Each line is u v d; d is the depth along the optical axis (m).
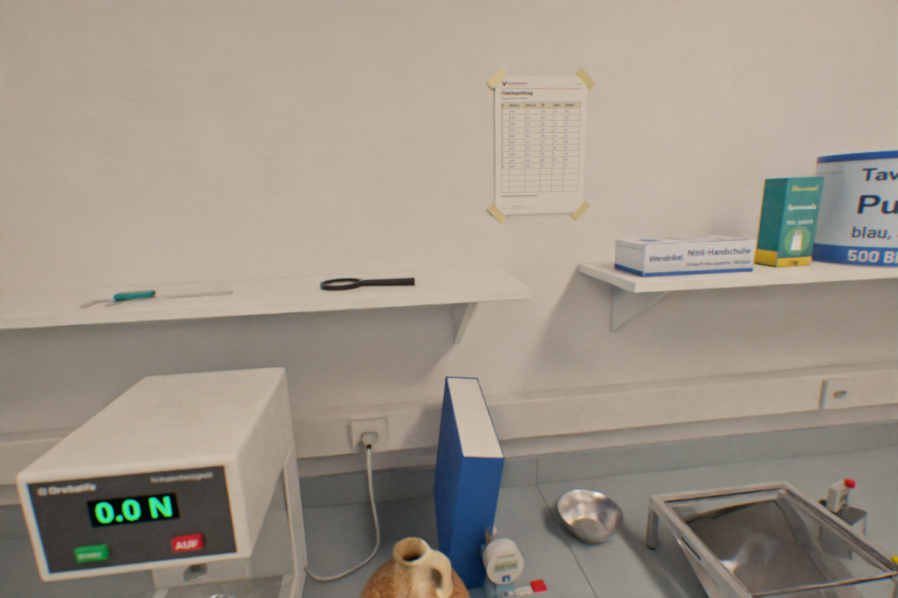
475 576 0.832
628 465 1.194
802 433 1.241
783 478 1.166
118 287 0.944
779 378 1.156
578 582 0.873
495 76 0.962
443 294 0.796
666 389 1.119
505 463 1.147
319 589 0.874
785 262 0.945
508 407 1.075
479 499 0.779
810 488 1.125
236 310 0.758
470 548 0.811
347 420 1.033
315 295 0.808
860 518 0.929
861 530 0.984
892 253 0.897
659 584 0.864
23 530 1.031
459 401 0.915
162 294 0.858
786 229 0.929
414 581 0.591
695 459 1.216
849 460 1.234
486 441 0.793
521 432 1.094
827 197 0.965
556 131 1.003
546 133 1.001
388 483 1.119
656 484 1.157
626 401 1.111
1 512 1.016
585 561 0.922
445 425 0.963
